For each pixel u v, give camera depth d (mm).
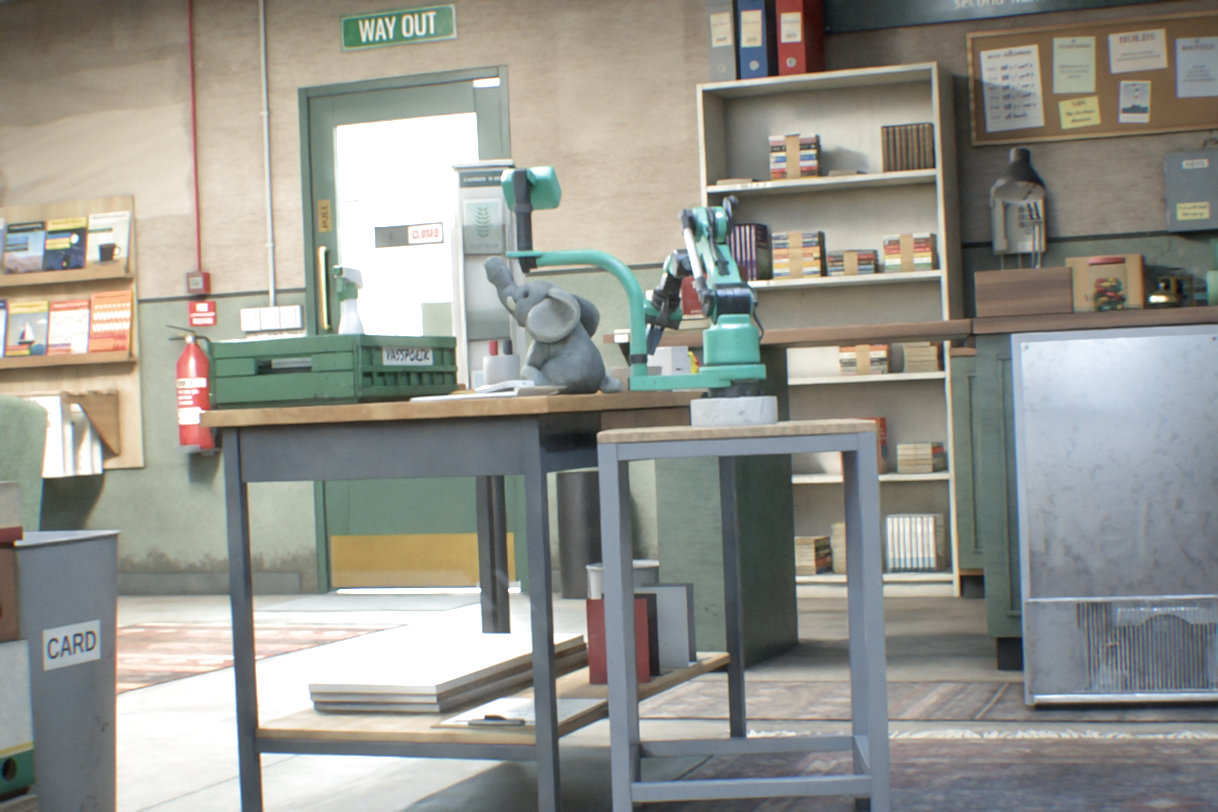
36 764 3493
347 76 8489
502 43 8238
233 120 8686
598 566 6127
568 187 8150
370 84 8452
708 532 5645
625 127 8059
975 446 7158
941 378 7622
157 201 8829
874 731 3244
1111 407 4612
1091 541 4628
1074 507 4636
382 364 3598
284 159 8602
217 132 8715
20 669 3345
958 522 7185
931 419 7639
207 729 4959
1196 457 4565
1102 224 7412
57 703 3551
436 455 3480
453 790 4043
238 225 8688
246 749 3619
